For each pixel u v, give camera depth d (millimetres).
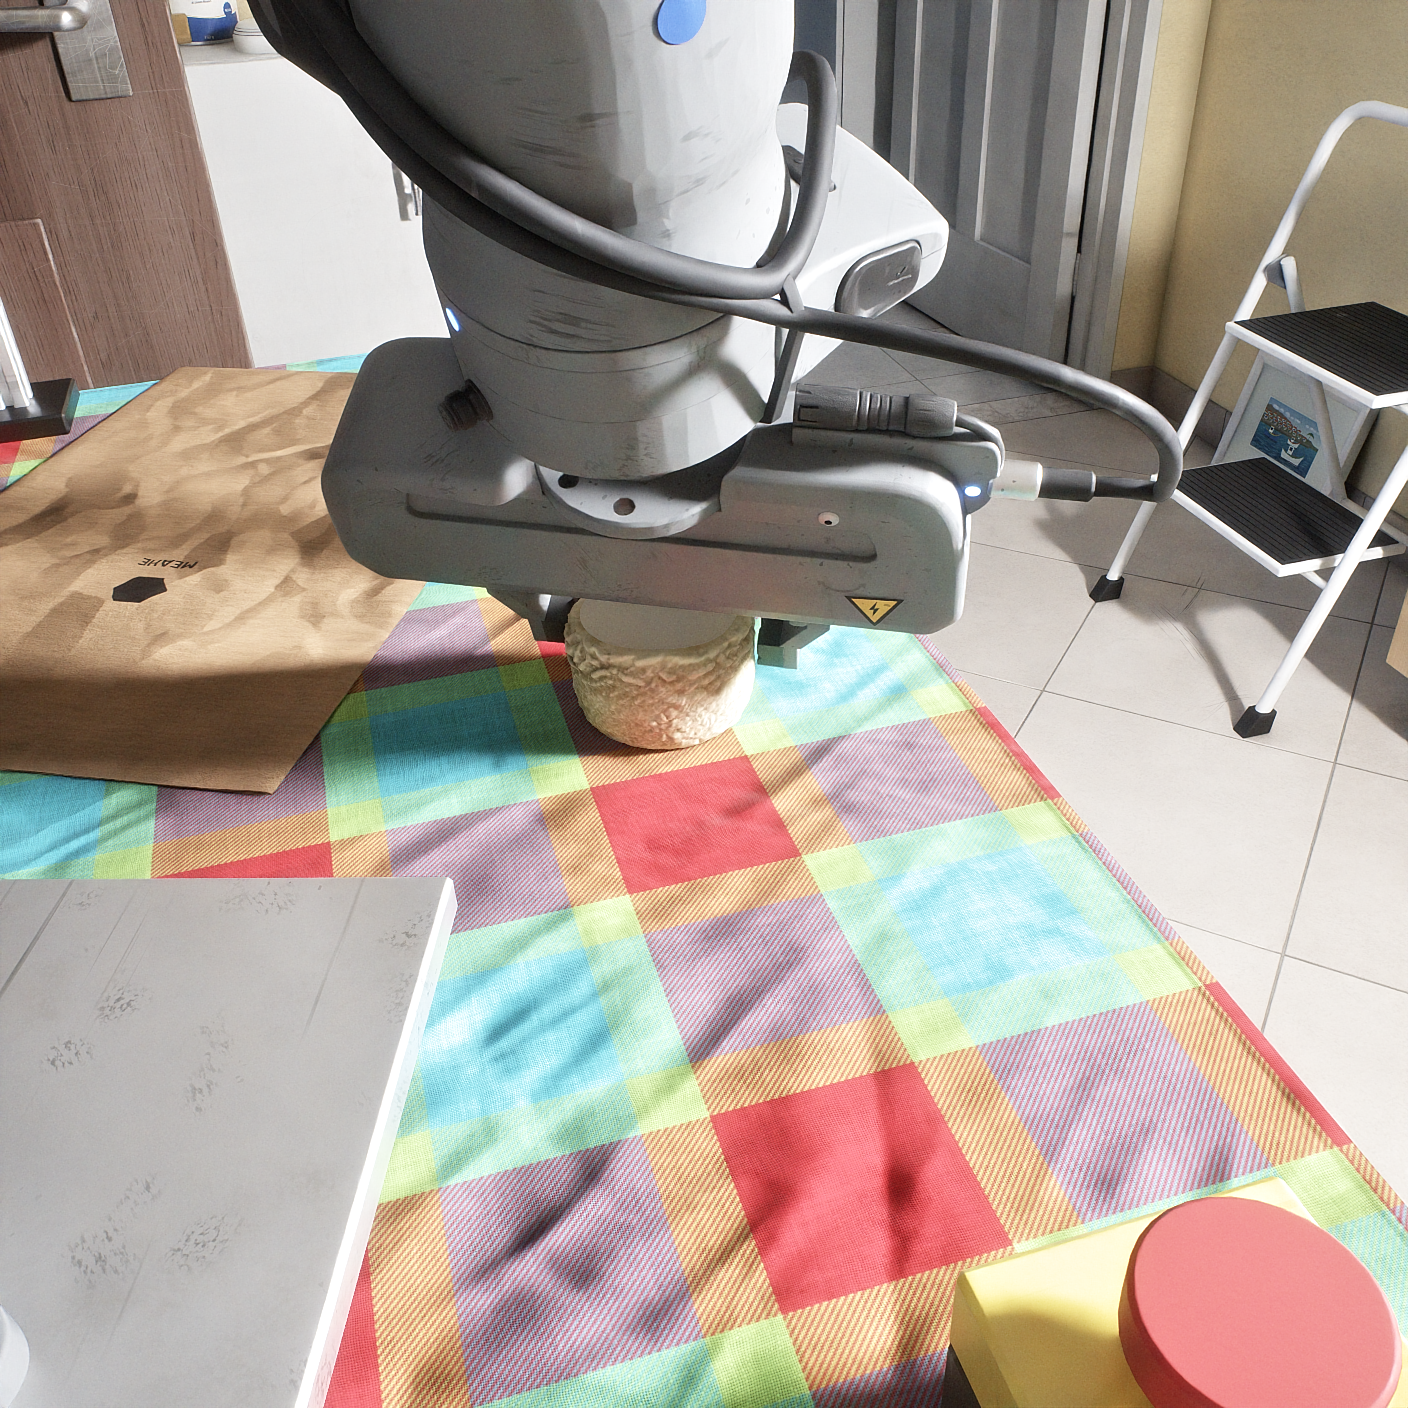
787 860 413
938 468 369
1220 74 2432
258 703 494
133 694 503
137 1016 351
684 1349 284
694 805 437
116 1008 354
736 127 259
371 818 438
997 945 379
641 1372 280
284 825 436
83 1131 321
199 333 1116
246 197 1878
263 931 376
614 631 447
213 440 704
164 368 1122
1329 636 2056
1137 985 365
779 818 430
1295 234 2322
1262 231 2402
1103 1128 326
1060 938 380
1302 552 1796
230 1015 350
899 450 367
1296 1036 1412
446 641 528
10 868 424
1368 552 1796
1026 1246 301
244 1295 284
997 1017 357
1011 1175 317
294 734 475
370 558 432
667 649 438
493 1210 314
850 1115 333
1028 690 1966
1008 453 2658
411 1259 304
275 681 506
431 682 504
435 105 248
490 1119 336
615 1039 356
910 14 3096
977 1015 358
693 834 425
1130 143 2524
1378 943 1518
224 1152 314
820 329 297
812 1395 275
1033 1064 344
